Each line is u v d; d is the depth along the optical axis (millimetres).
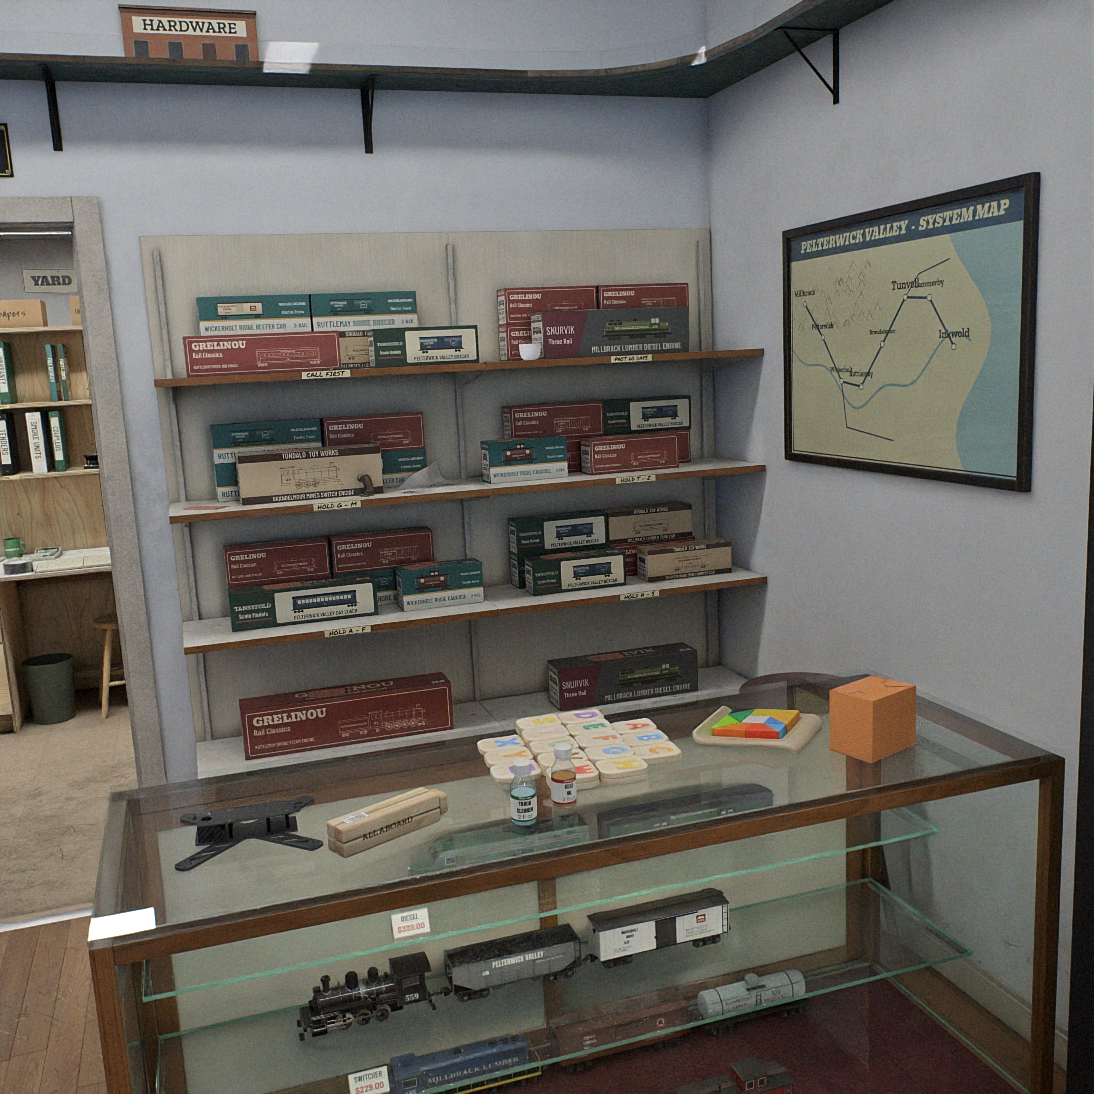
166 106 3092
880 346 2838
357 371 3018
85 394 5633
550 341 3281
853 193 2894
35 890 3585
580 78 3251
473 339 3227
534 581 3405
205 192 3158
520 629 3660
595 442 3394
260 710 3178
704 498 3791
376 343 3134
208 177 3155
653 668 3562
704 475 3402
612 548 3545
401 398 3415
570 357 3309
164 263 3140
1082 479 2257
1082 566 2281
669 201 3608
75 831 4038
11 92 2967
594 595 3378
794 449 3287
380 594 3381
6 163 2985
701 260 3648
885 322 2808
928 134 2593
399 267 3351
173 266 3149
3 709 5149
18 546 5550
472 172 3390
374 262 3325
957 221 2517
